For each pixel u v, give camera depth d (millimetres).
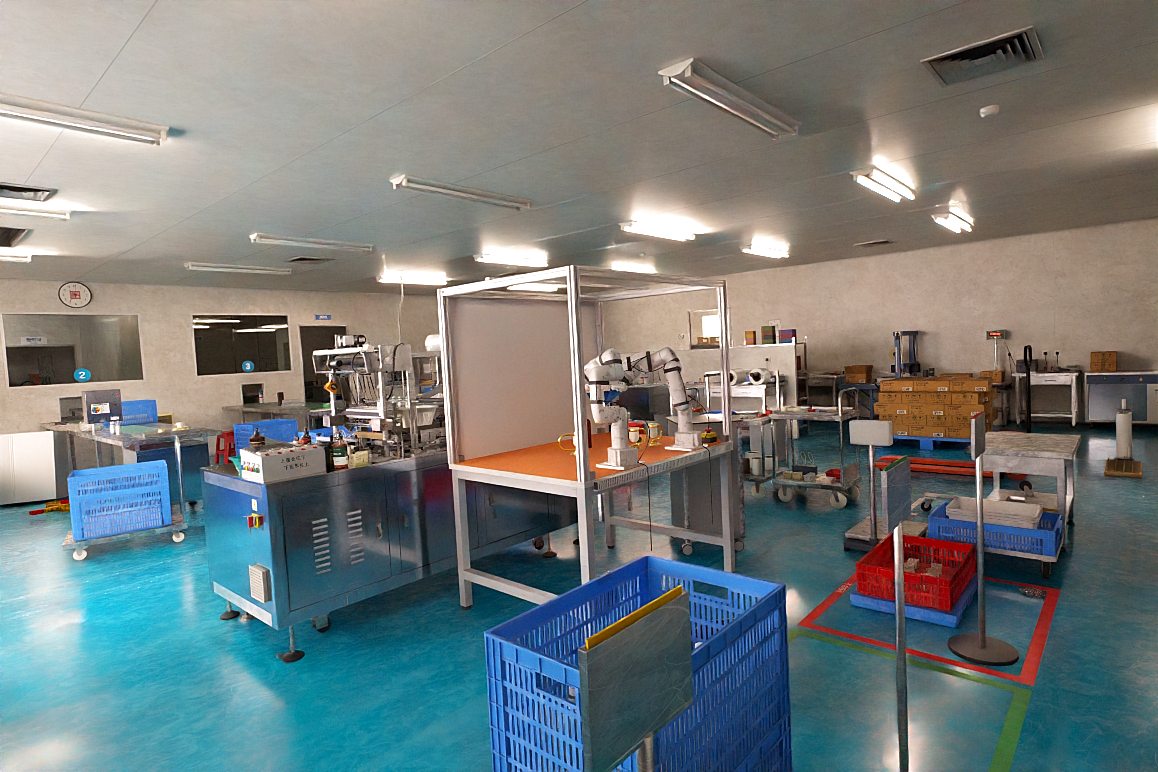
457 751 2190
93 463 9010
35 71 2766
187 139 3670
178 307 9818
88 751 2301
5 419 8310
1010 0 2592
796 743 2138
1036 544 3614
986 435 4509
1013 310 9225
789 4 2535
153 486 4952
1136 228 8270
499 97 3302
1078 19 2783
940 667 2575
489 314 3601
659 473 3158
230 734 2362
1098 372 8182
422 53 2784
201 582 4074
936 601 3038
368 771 2107
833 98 3553
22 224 5475
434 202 5450
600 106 3494
